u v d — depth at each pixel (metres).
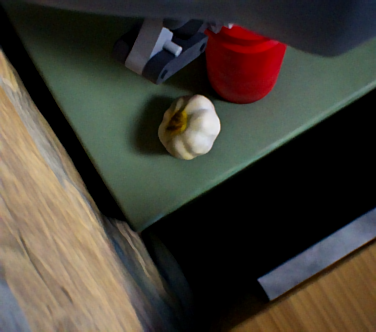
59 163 0.599
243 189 1.069
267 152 0.598
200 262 1.526
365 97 0.818
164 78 0.343
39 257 0.323
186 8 0.127
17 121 0.495
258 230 1.525
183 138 0.565
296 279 0.647
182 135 0.566
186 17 0.136
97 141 0.608
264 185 1.267
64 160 0.611
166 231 0.981
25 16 0.628
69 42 0.621
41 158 0.506
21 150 0.443
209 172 0.596
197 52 0.381
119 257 0.581
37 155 0.493
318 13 0.111
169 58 0.343
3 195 0.333
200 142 0.562
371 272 0.428
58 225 0.415
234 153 0.597
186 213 0.897
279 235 1.520
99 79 0.615
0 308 0.236
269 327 0.429
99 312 0.370
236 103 0.602
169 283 0.953
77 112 0.612
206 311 1.208
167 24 0.324
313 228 1.516
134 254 0.686
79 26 0.622
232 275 1.517
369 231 0.647
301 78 0.600
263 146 0.595
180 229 1.098
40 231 0.360
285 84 0.601
